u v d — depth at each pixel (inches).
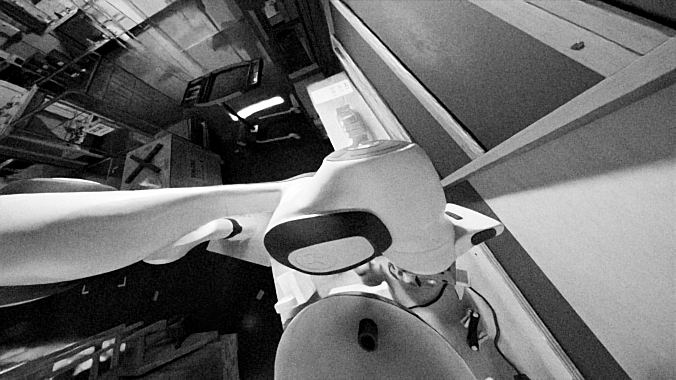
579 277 8.44
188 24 162.09
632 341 7.51
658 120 4.57
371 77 20.96
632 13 3.80
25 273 4.65
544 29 5.05
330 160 4.78
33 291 7.45
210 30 142.00
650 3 3.76
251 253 30.75
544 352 12.53
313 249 4.68
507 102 7.46
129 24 199.41
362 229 4.44
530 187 8.74
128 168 61.84
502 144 7.76
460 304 15.72
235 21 133.87
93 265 5.44
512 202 10.21
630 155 5.28
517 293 13.04
